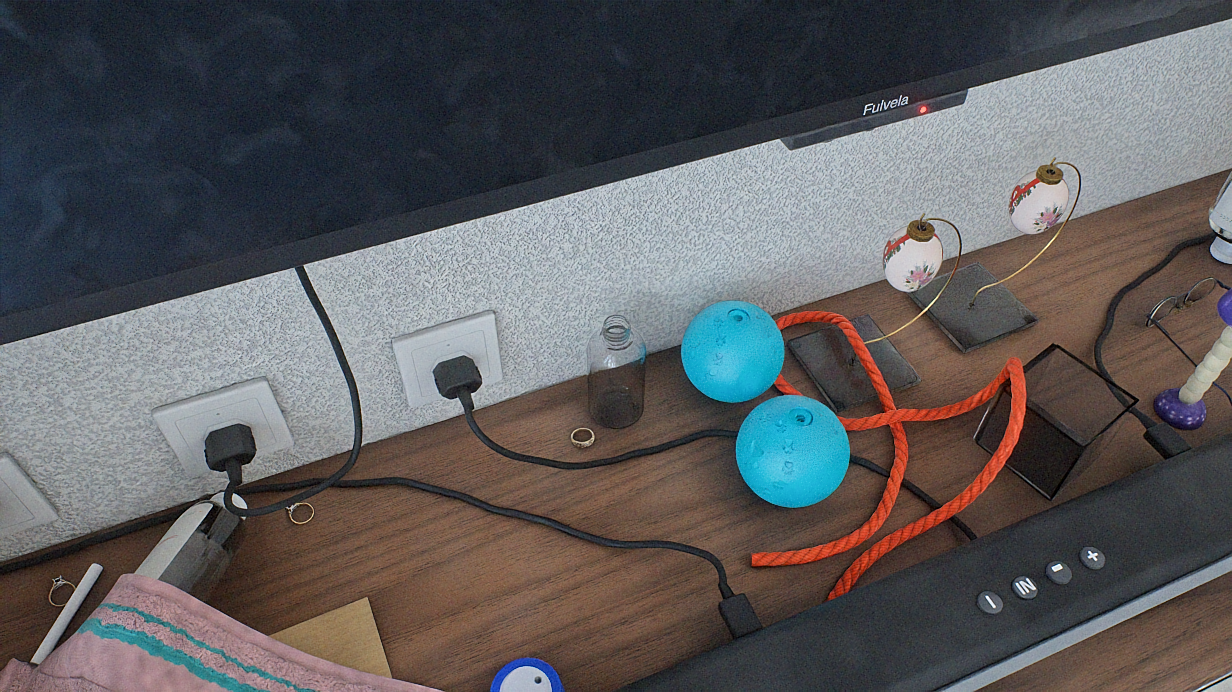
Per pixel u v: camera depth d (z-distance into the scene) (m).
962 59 0.663
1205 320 0.915
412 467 0.799
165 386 0.684
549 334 0.813
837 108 0.649
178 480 0.758
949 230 0.943
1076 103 0.878
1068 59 0.710
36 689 0.648
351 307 0.702
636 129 0.590
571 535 0.754
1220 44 0.903
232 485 0.693
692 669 0.623
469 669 0.683
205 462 0.743
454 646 0.694
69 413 0.667
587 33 0.527
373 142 0.522
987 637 0.637
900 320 0.914
